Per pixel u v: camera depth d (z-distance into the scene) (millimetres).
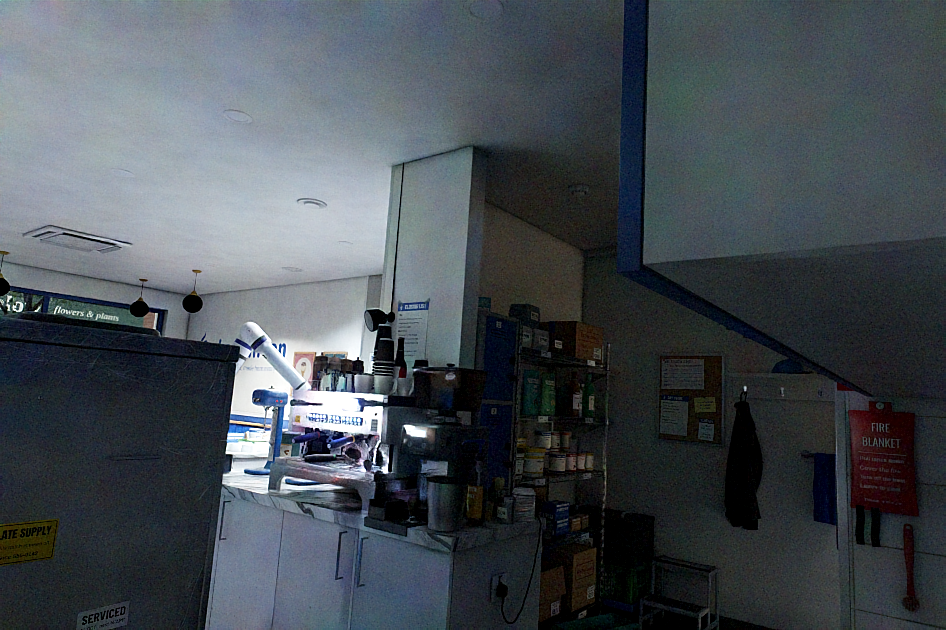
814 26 363
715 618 3809
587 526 3897
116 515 1171
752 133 375
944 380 1175
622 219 421
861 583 1864
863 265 374
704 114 396
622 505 4349
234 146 3167
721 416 4026
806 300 491
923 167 319
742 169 375
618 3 1875
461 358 2833
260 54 2283
